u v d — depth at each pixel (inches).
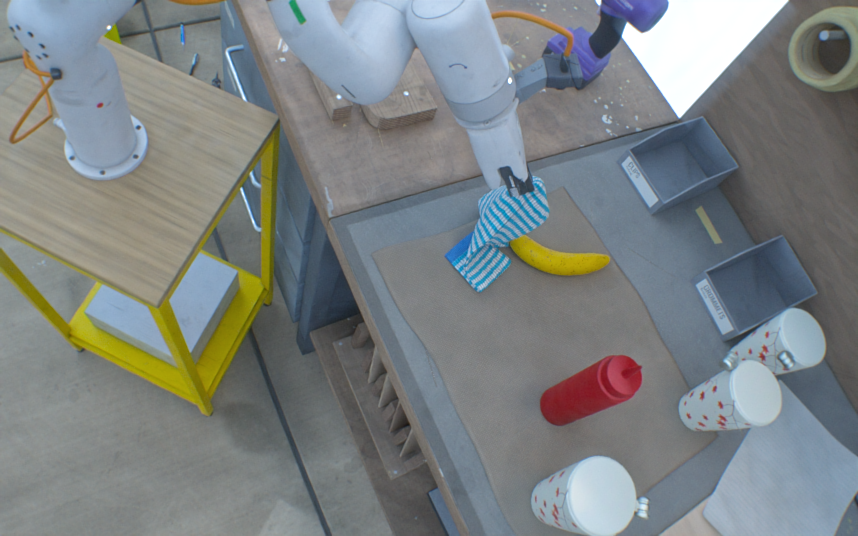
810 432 35.35
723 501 31.70
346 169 35.17
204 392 52.38
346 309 59.39
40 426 55.61
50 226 31.53
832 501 33.61
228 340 58.44
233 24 45.78
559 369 32.97
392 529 52.69
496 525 28.55
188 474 57.45
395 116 36.25
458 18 19.68
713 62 56.46
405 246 33.82
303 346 62.79
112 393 58.79
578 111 42.03
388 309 32.07
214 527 55.96
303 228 43.54
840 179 33.87
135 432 57.80
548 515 26.97
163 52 78.24
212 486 57.55
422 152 37.04
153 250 32.50
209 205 34.49
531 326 33.68
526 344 33.13
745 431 34.24
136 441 57.47
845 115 32.44
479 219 32.76
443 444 29.68
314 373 65.08
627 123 42.81
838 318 36.51
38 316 59.98
